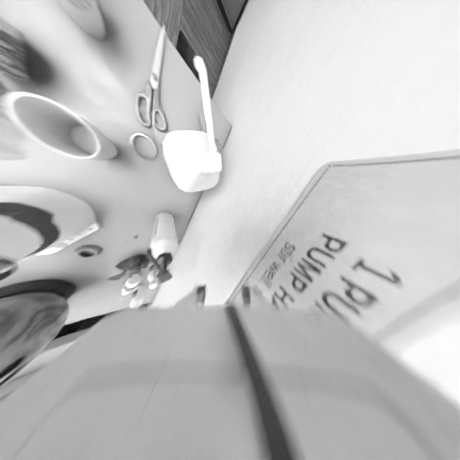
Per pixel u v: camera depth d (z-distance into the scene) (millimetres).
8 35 187
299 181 168
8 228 193
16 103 166
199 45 858
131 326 74
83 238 356
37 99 171
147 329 71
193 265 373
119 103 274
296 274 136
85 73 243
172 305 417
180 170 231
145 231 436
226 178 359
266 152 243
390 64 134
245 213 242
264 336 66
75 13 204
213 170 168
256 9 572
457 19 115
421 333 81
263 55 387
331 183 134
